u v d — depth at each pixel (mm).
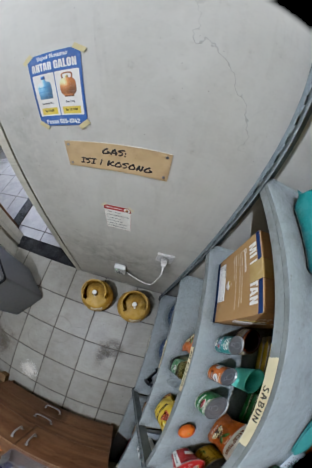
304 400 67
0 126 381
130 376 1125
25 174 588
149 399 576
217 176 384
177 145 351
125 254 969
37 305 1400
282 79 119
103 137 385
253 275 319
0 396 634
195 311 799
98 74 240
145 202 558
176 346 714
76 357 1193
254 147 276
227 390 331
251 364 365
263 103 186
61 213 778
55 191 639
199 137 315
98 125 357
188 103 256
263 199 285
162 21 114
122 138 376
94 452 433
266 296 262
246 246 386
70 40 165
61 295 1463
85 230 857
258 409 101
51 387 1024
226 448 142
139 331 1324
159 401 568
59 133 397
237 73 161
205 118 271
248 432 81
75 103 308
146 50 178
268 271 287
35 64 211
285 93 139
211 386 347
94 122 351
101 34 154
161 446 239
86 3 79
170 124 311
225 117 252
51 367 1125
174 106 272
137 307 1221
